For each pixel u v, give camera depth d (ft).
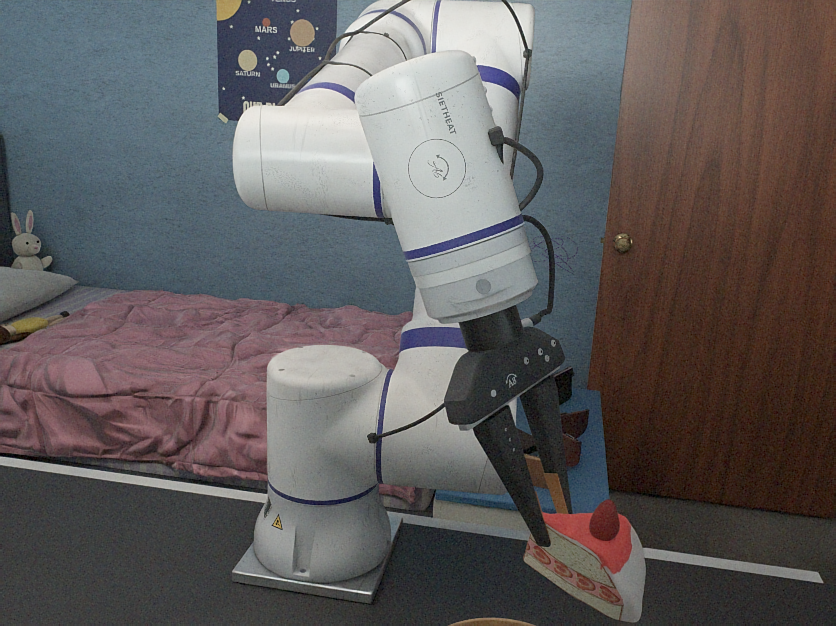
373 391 3.289
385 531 3.656
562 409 7.617
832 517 8.823
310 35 8.882
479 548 3.799
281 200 2.346
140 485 4.238
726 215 8.144
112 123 9.650
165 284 10.129
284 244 9.654
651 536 8.345
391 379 3.350
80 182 9.959
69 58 9.523
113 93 9.539
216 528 3.864
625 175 8.228
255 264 9.804
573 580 2.110
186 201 9.748
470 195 1.849
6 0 9.473
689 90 7.880
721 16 7.639
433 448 3.204
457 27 3.774
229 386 6.721
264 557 3.459
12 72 9.720
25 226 10.292
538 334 2.120
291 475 3.330
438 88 1.811
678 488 9.084
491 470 3.205
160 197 9.802
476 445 3.184
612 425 9.026
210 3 9.004
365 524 3.468
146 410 6.783
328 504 3.347
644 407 8.892
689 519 8.723
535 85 8.564
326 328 8.717
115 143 9.717
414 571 3.593
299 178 2.280
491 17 3.772
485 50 3.733
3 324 7.750
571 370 7.848
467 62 1.864
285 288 9.816
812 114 7.724
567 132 8.636
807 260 8.112
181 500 4.106
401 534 3.887
